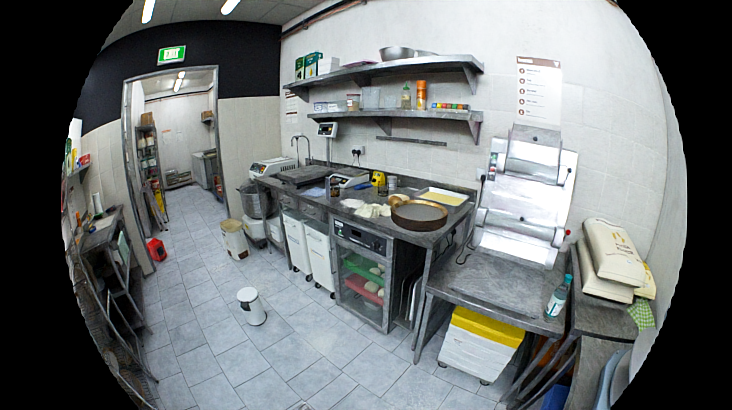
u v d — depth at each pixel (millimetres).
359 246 1403
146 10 632
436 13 1314
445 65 1368
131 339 795
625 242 664
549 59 964
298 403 971
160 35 1246
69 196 471
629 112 685
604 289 630
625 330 414
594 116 887
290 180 1821
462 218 1370
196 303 1602
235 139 2479
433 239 1095
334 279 1737
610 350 381
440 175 1700
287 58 2514
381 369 1260
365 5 1638
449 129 1556
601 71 746
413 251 1452
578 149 1020
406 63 1302
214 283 1915
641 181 724
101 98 870
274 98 2737
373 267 1639
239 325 1491
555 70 966
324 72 1888
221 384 954
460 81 1397
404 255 1366
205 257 2311
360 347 1434
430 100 1581
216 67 1996
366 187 1853
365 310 1679
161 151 4619
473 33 1218
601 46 663
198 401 748
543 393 600
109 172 1246
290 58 2475
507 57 1142
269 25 2297
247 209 2449
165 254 2164
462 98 1428
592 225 886
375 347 1437
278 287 1996
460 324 1044
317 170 2004
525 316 782
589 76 824
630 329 396
